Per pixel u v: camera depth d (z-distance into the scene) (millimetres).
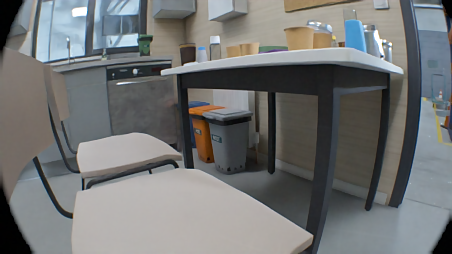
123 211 372
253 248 284
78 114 1454
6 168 149
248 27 1640
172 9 2055
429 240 520
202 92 2378
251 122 1690
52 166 1366
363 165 1050
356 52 324
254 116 1701
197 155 1969
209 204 422
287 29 444
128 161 638
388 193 914
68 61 1680
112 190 449
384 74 733
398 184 859
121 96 1640
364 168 1045
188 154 1091
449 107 2003
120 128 1668
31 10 1270
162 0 1967
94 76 1501
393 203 880
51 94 452
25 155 239
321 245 759
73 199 1083
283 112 1504
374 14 842
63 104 727
